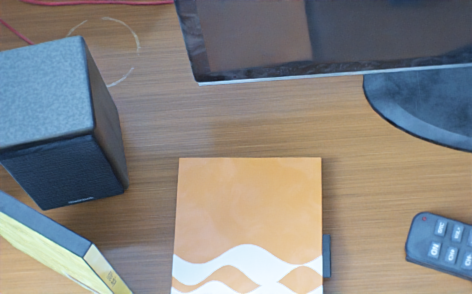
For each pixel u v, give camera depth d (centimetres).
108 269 66.7
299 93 85.5
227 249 78.6
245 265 77.9
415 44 73.0
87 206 82.8
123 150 83.3
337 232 79.8
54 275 80.4
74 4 91.5
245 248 78.5
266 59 74.4
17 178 73.6
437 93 82.5
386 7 67.4
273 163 81.5
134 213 82.1
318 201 79.7
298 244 78.3
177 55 88.3
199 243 79.1
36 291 79.9
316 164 81.1
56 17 91.2
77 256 61.1
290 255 77.9
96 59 88.9
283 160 81.5
